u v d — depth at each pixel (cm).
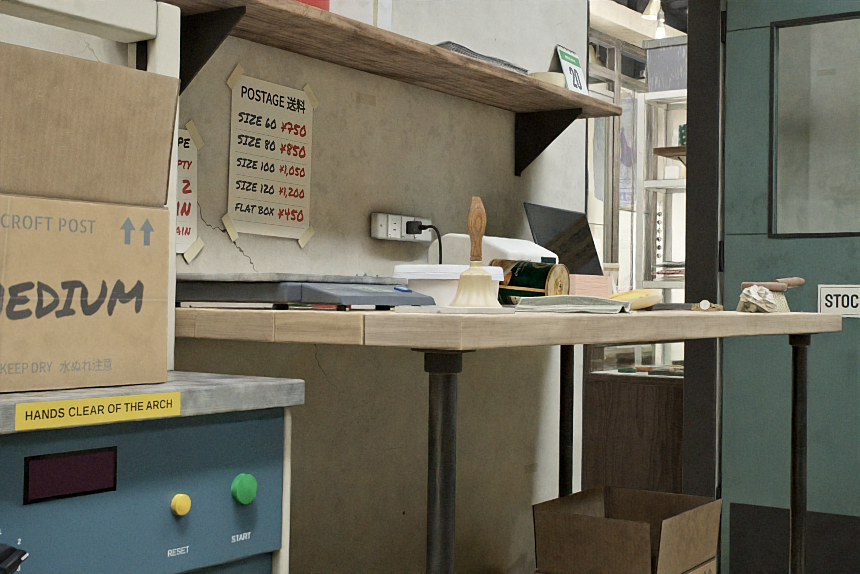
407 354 243.7
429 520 140.5
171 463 124.9
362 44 205.9
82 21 140.5
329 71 222.9
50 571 112.3
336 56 216.5
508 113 276.5
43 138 116.3
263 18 187.8
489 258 230.5
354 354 229.3
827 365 363.7
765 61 377.0
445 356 139.5
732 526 379.6
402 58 217.4
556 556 227.0
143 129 125.9
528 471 284.5
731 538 379.7
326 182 222.2
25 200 115.2
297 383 138.3
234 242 202.2
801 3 370.8
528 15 284.0
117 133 123.3
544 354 290.8
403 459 242.6
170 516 124.8
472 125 263.7
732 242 381.9
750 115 379.4
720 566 387.3
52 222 117.7
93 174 121.5
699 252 386.7
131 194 125.7
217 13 182.6
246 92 204.0
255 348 206.5
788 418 370.3
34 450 110.8
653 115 800.3
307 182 217.2
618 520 219.1
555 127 273.4
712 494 382.4
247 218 204.3
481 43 266.7
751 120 379.2
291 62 214.1
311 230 218.1
